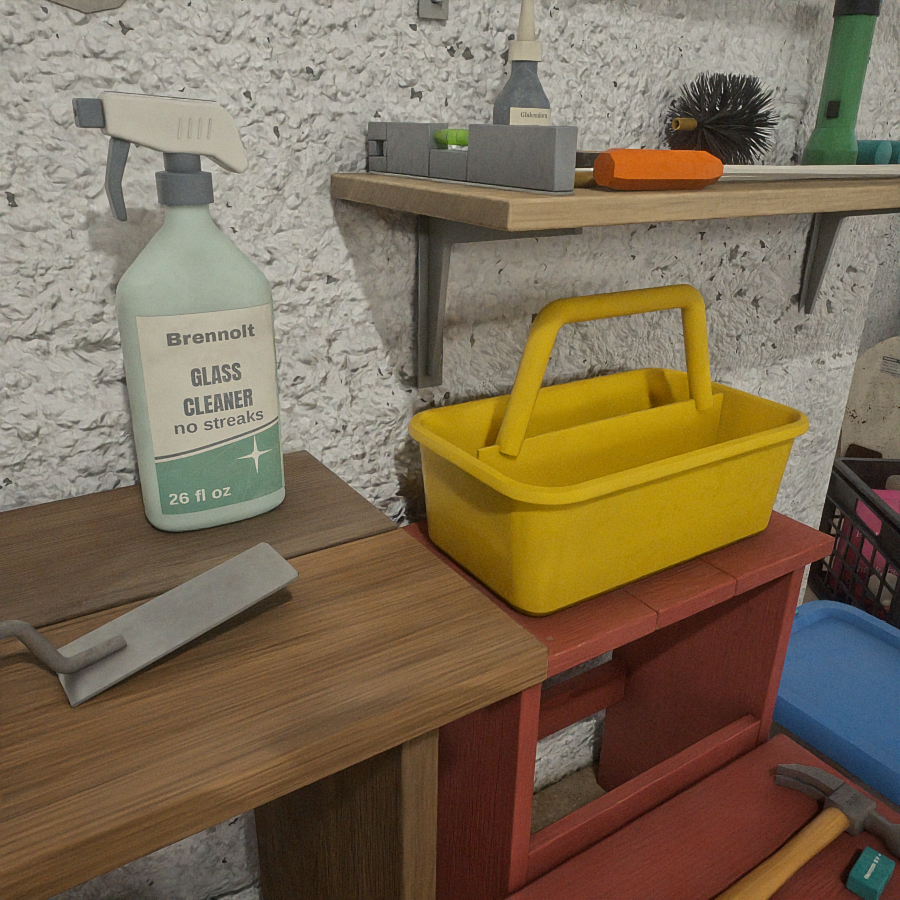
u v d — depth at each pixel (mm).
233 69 590
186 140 483
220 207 622
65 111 542
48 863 314
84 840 320
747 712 873
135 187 583
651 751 1022
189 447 532
